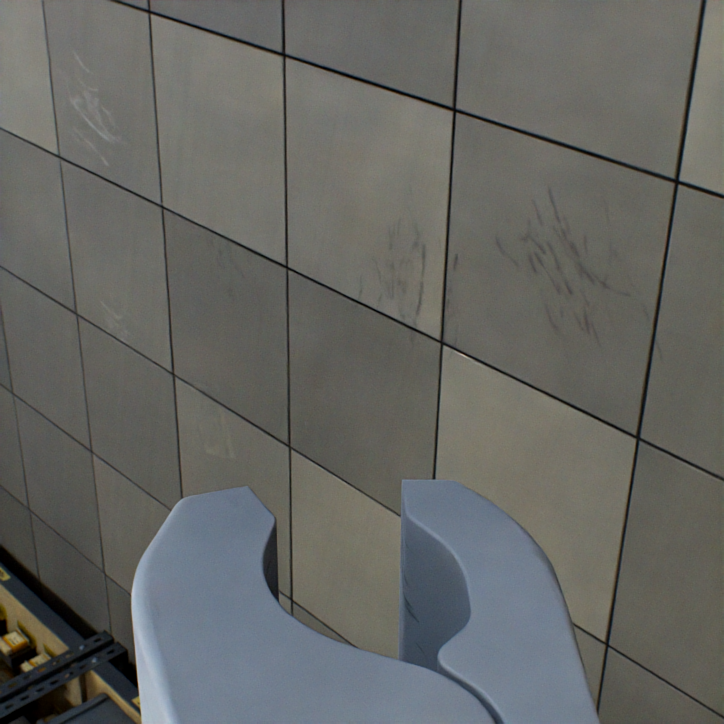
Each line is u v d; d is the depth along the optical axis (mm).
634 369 1524
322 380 2012
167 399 2410
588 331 1559
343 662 205
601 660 1745
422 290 1761
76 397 2705
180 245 2190
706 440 1480
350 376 1953
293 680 200
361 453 2000
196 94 2004
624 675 1720
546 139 1508
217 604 219
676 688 1657
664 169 1395
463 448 1811
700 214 1380
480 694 198
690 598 1582
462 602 232
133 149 2198
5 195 2631
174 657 206
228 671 202
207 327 2215
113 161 2262
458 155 1623
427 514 256
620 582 1665
